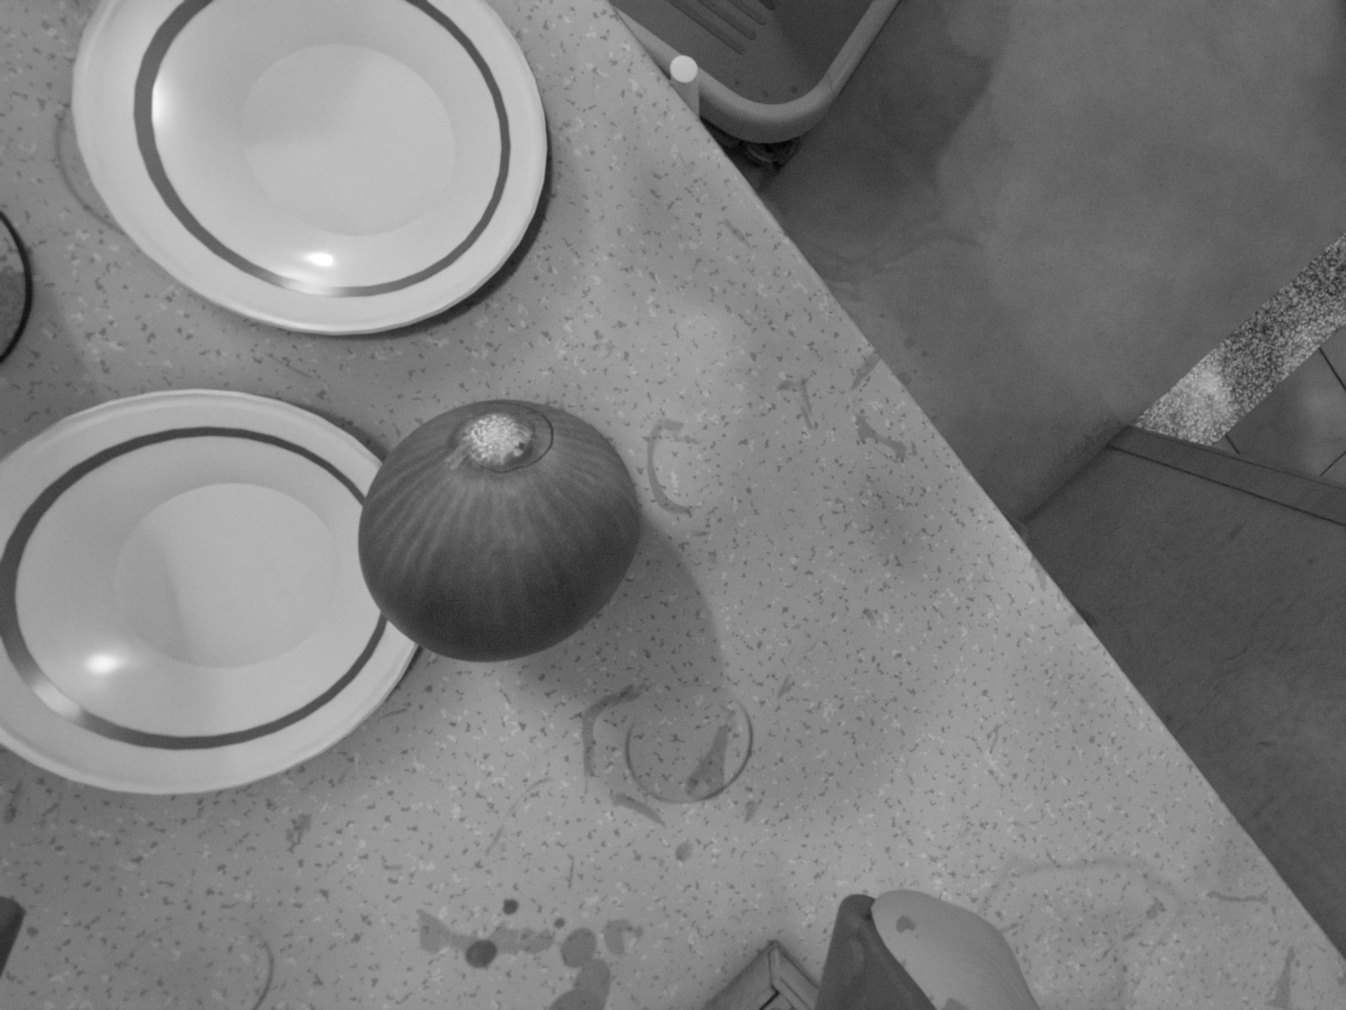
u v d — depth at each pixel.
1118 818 0.300
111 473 0.210
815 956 0.276
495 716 0.247
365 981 0.244
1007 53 1.206
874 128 1.168
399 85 0.225
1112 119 1.253
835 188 1.161
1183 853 0.308
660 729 0.258
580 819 0.255
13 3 0.209
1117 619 0.915
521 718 0.248
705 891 0.266
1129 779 0.300
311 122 0.220
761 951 0.271
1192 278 1.304
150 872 0.229
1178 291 1.300
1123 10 1.244
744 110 0.890
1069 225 1.248
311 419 0.213
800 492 0.264
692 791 0.262
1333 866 0.555
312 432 0.214
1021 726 0.288
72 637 0.212
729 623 0.261
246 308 0.209
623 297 0.247
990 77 1.203
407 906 0.245
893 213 1.183
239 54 0.213
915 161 1.185
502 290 0.239
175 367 0.222
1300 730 0.653
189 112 0.210
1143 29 1.254
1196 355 1.315
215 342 0.223
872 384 0.267
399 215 0.227
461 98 0.225
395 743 0.241
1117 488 1.156
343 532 0.226
